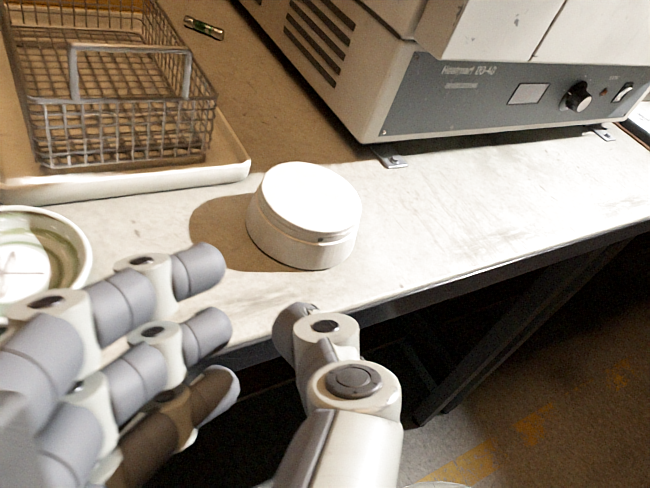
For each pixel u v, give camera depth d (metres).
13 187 0.337
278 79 0.602
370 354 1.472
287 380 1.119
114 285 0.165
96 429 0.148
